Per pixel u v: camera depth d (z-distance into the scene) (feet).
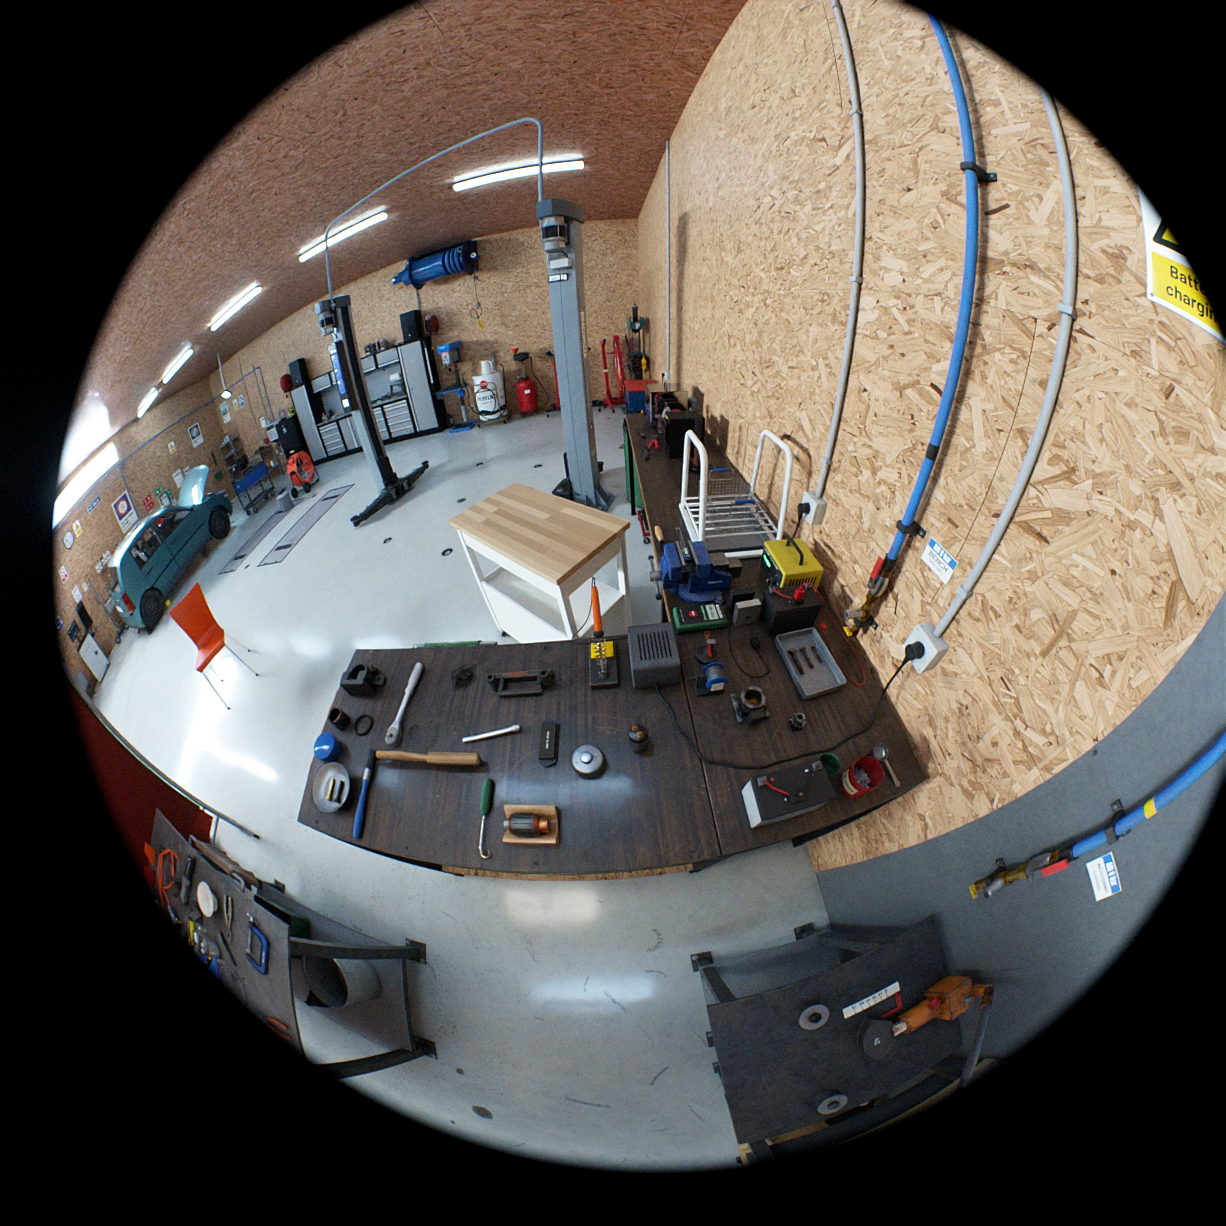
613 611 5.664
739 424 5.694
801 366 3.459
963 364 1.475
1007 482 1.364
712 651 2.949
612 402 20.528
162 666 3.811
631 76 2.724
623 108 4.094
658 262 10.803
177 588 7.326
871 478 2.678
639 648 2.700
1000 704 1.416
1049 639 1.110
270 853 2.257
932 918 1.285
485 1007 1.726
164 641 4.643
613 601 5.633
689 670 2.892
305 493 14.509
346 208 4.766
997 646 1.493
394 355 16.473
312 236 5.115
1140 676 0.485
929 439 1.944
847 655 2.933
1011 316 0.995
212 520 10.031
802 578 3.296
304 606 7.422
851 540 3.087
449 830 1.730
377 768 1.971
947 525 1.902
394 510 11.750
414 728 2.316
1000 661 1.459
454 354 17.420
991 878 0.947
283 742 4.178
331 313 7.191
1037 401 1.031
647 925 3.088
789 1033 0.814
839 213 1.985
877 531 2.688
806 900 3.187
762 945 2.745
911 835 1.979
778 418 4.263
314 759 1.855
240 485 11.874
